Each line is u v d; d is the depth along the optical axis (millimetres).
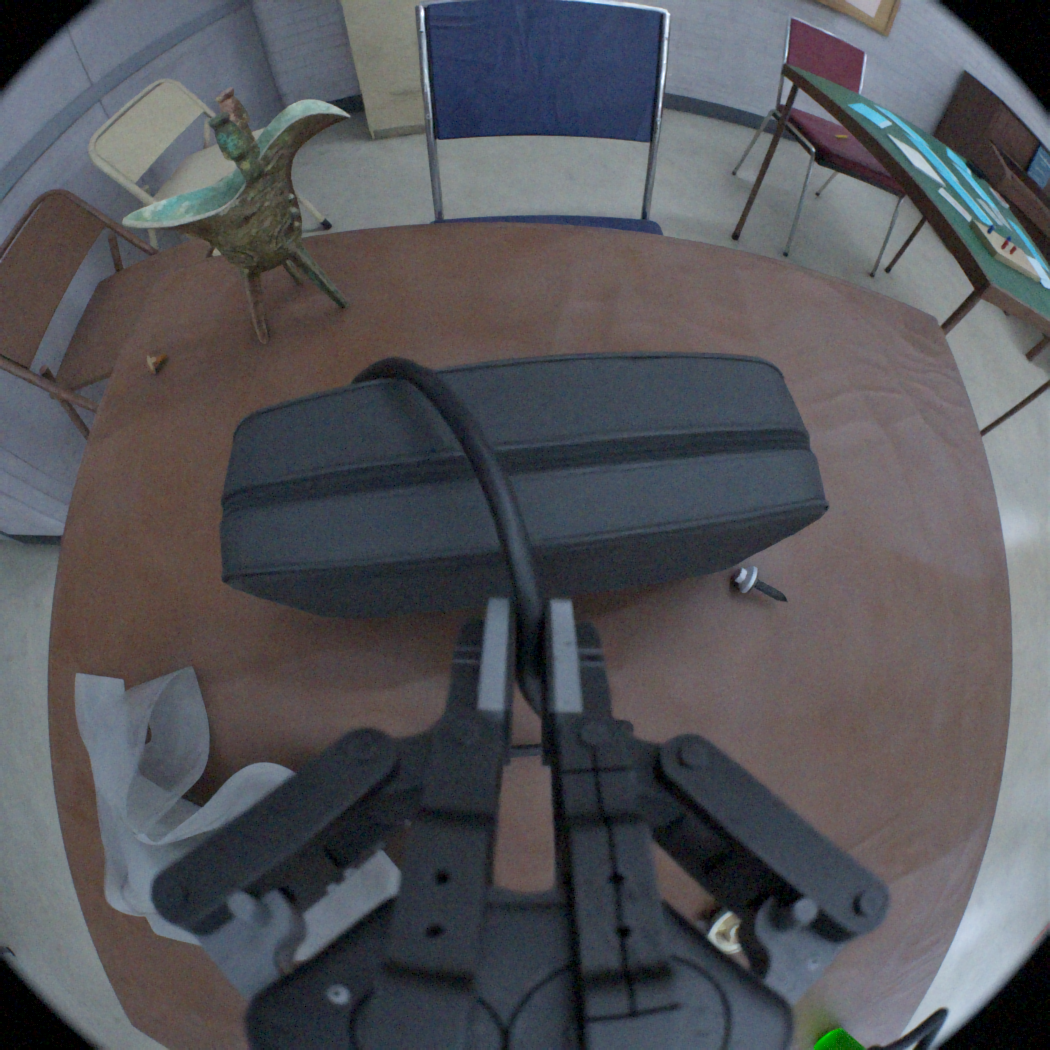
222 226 206
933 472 289
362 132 1544
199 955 182
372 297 328
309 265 275
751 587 253
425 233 349
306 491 145
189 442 296
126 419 305
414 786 77
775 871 55
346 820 69
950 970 493
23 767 783
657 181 1396
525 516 144
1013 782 750
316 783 71
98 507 283
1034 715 813
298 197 1163
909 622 256
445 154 1445
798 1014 162
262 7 847
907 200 1579
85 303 788
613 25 403
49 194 401
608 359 163
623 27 404
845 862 52
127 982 150
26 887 593
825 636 256
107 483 289
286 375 309
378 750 78
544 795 234
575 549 145
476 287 329
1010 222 521
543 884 218
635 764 82
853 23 711
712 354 162
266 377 310
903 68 813
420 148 1467
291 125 171
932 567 267
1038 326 426
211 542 275
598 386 158
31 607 952
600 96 524
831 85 612
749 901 61
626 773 75
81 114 431
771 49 1102
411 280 333
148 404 308
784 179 1471
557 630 109
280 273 342
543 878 219
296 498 145
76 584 265
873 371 315
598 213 1322
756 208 1377
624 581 232
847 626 257
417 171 1410
